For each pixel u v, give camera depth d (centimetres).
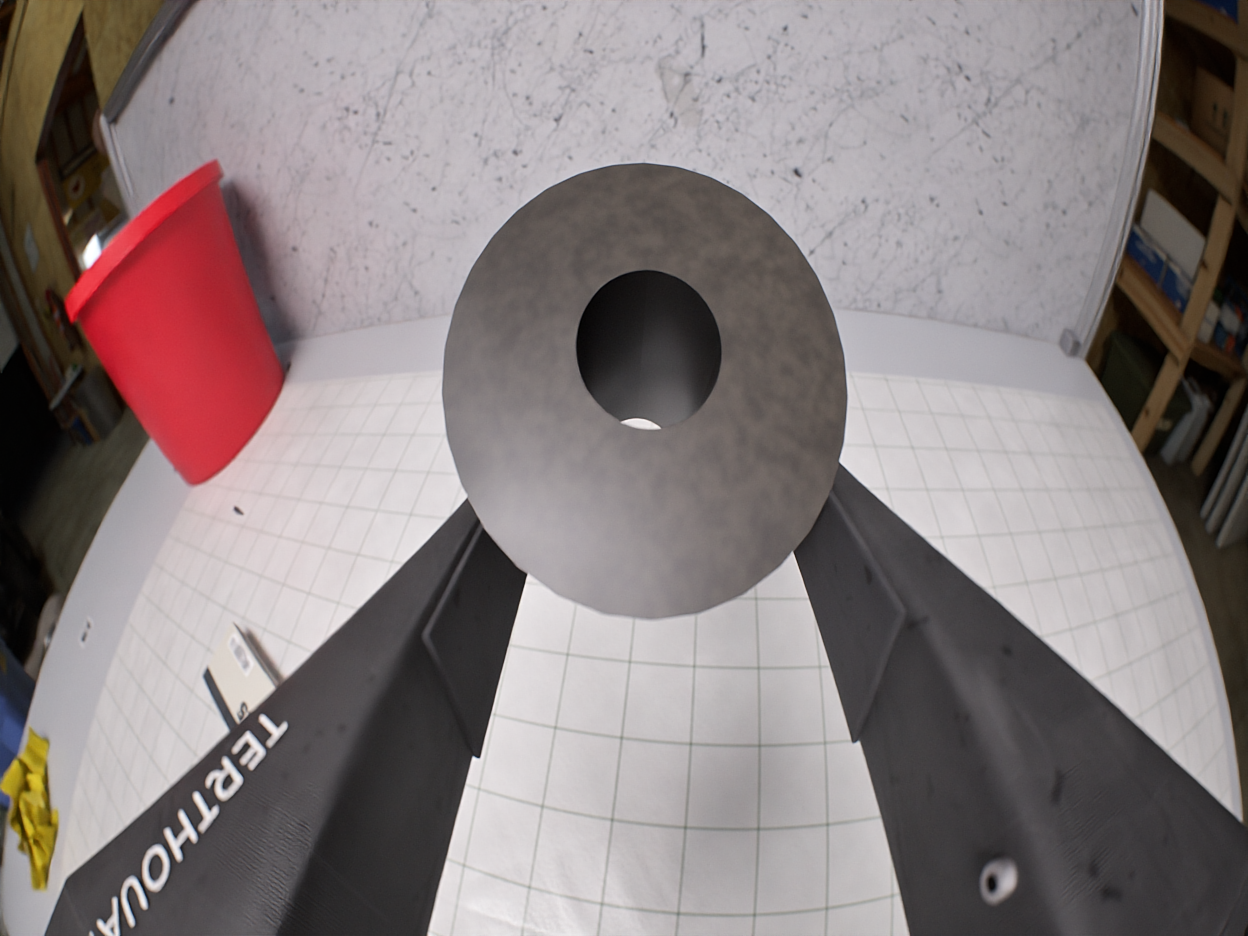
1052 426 33.8
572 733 25.1
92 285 21.5
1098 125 22.1
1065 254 34.8
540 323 6.9
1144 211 65.1
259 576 34.4
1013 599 24.4
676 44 35.2
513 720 25.9
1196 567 56.8
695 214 7.4
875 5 27.5
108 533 42.0
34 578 95.0
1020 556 26.3
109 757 18.9
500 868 20.1
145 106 32.9
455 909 18.4
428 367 52.1
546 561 6.0
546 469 6.3
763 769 22.2
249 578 34.3
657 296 7.7
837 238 44.9
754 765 22.5
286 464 44.5
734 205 7.4
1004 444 33.7
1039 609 23.1
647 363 9.9
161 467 50.7
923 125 33.7
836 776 21.0
